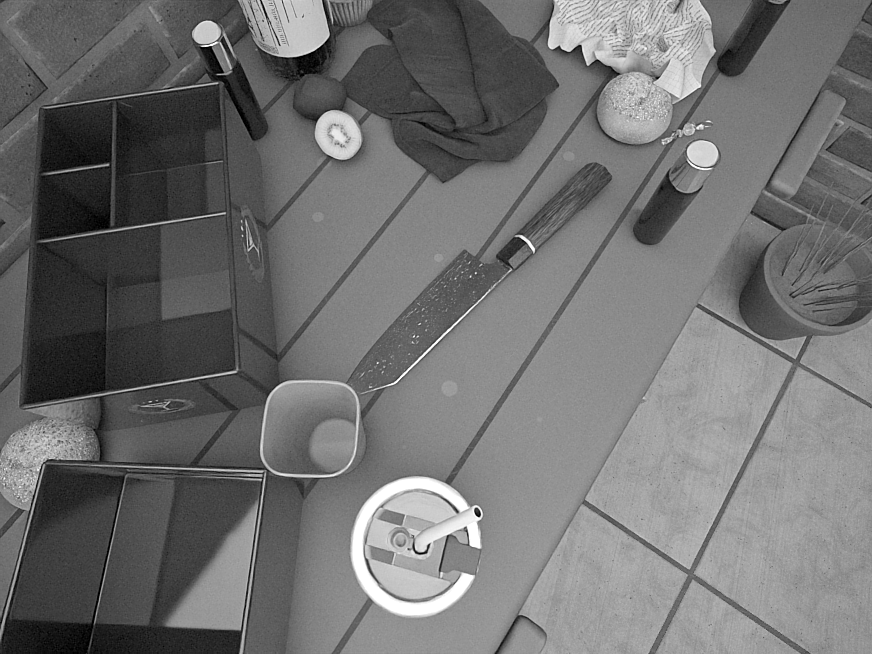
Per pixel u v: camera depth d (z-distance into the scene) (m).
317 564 0.449
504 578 0.445
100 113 0.483
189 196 0.553
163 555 0.449
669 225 0.499
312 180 0.562
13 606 0.352
